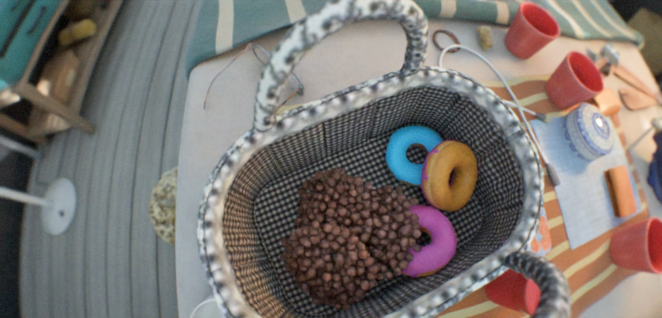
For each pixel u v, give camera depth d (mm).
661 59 899
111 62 1160
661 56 875
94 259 860
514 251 212
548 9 543
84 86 945
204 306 307
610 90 449
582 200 394
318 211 331
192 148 416
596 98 437
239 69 463
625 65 524
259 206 377
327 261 294
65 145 1011
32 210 904
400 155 370
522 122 440
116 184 959
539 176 253
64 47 1033
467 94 286
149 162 991
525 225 233
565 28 512
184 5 1276
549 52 506
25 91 615
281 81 197
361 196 324
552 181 398
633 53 548
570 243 371
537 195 237
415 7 184
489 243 296
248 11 505
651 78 522
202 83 455
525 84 467
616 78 502
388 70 467
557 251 370
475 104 296
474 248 318
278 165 360
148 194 951
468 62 480
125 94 1093
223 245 234
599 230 377
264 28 468
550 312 111
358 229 302
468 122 332
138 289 839
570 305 114
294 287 344
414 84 285
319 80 457
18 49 561
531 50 450
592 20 565
